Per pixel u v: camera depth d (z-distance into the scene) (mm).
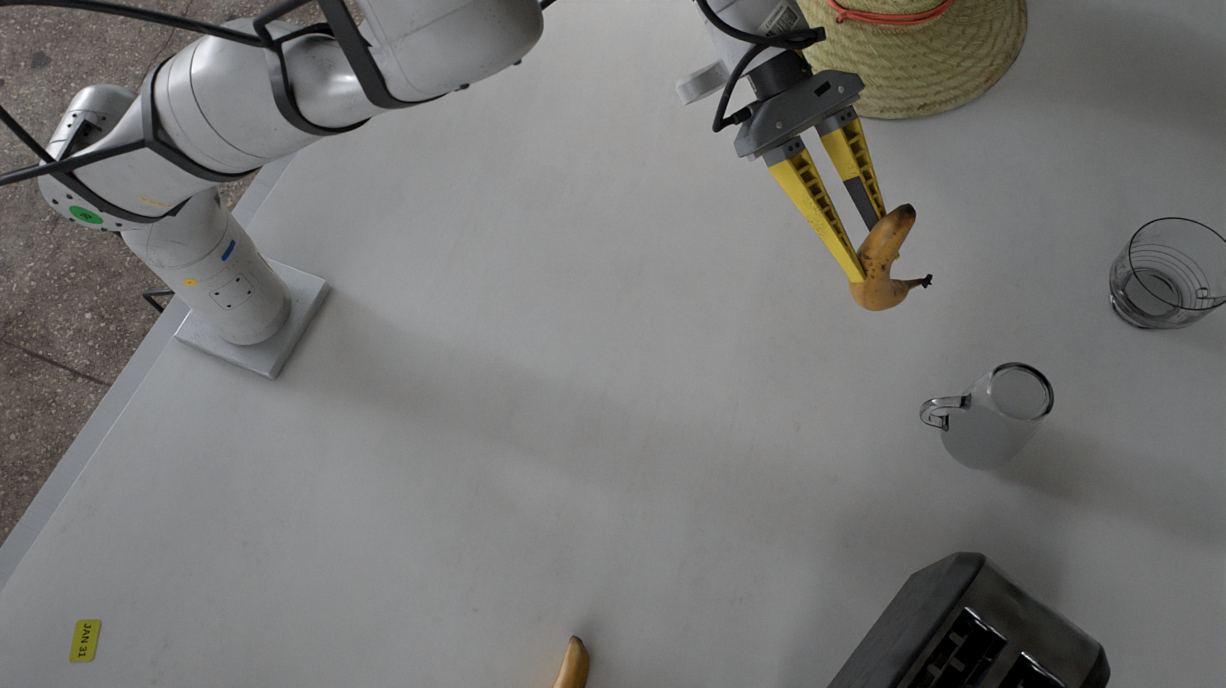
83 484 970
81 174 701
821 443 963
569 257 1065
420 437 980
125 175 685
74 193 722
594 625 894
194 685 883
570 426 980
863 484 943
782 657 877
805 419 974
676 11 1214
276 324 1010
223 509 954
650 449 966
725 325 1023
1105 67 1153
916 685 846
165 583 925
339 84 546
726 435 970
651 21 1209
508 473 960
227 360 1017
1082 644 709
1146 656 866
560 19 1215
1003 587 727
